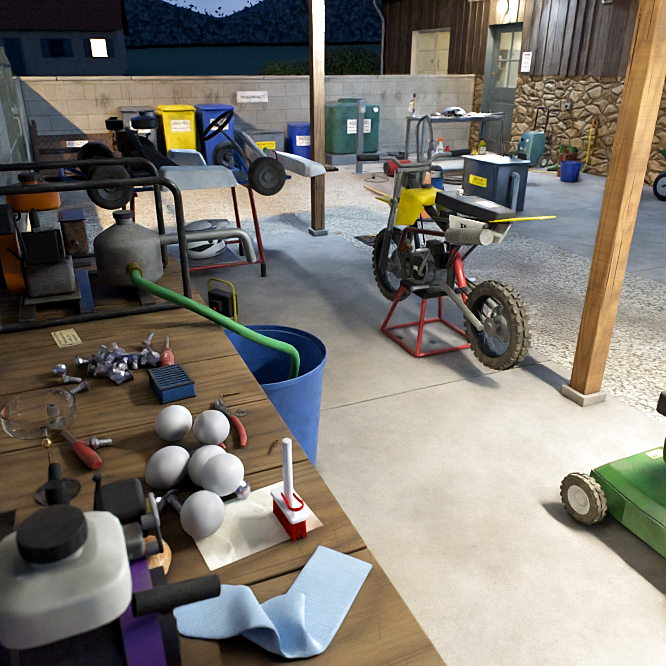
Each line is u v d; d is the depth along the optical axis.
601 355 2.727
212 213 6.452
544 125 9.490
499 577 1.857
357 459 2.414
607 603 1.767
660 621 1.710
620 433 2.587
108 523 0.554
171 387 1.232
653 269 4.679
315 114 5.172
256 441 1.117
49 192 1.647
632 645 1.639
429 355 3.271
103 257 1.735
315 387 2.057
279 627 0.731
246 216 6.324
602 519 2.014
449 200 2.977
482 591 1.808
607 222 2.507
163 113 8.484
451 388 2.947
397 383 2.993
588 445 2.505
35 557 0.488
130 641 0.573
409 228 3.221
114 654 0.600
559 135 9.239
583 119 8.771
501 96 10.525
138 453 1.082
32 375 1.355
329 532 0.899
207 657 0.709
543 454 2.446
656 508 1.860
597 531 2.041
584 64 8.578
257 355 2.366
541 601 1.774
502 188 6.351
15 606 0.472
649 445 2.505
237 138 9.603
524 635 1.668
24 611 0.470
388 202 3.582
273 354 2.364
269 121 9.701
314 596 0.787
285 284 4.350
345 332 3.566
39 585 0.483
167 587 0.563
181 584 0.570
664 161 7.696
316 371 2.007
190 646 0.722
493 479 2.298
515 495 2.212
